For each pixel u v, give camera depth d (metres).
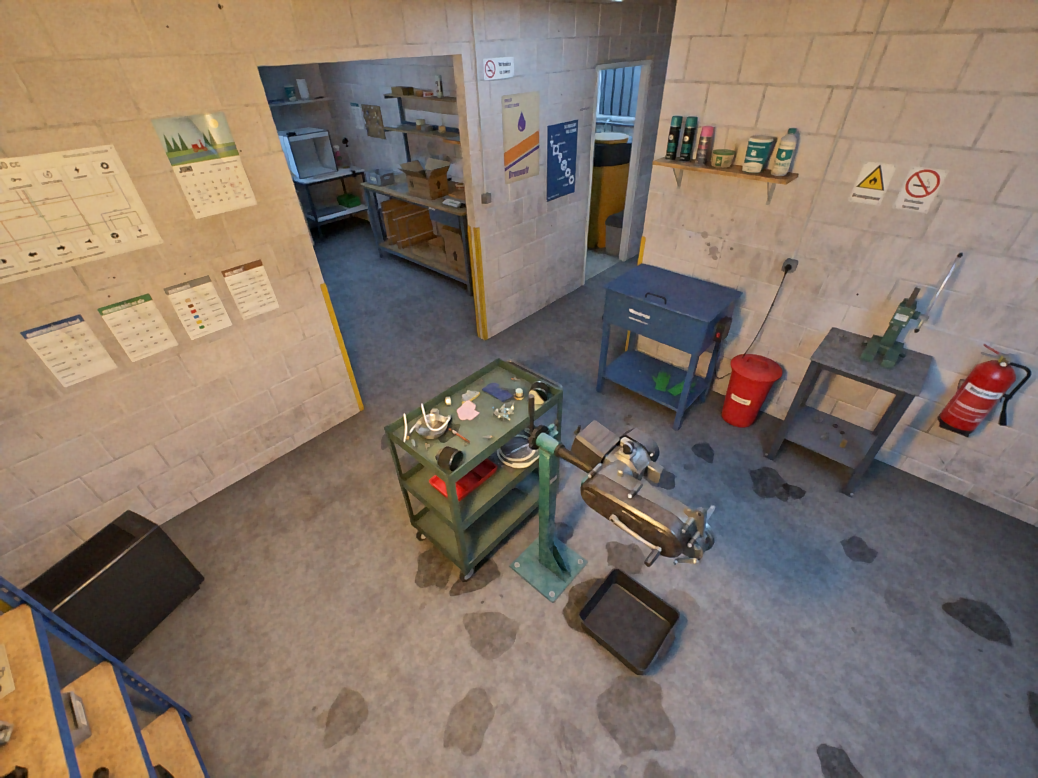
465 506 2.163
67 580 1.966
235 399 2.707
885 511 2.643
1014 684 1.941
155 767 1.534
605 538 2.543
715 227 2.958
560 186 4.108
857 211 2.421
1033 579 2.303
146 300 2.187
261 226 2.432
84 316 2.047
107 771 1.306
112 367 2.195
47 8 1.630
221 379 2.601
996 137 1.974
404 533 2.598
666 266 3.324
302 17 2.194
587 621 2.184
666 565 2.407
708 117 2.687
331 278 5.385
